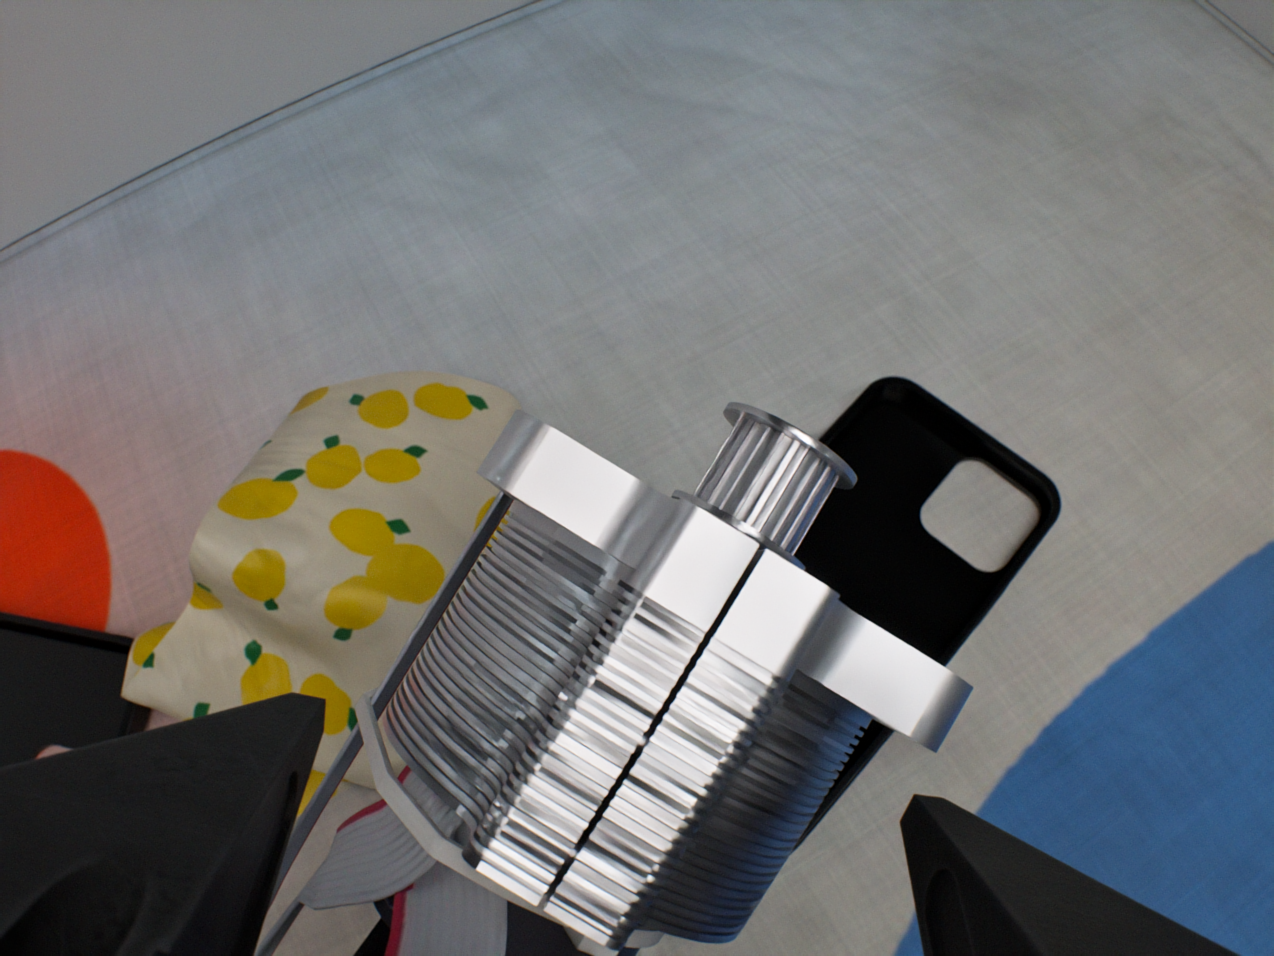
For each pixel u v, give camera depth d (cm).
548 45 46.8
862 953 27.6
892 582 32.8
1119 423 35.5
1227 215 40.1
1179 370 36.5
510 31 47.5
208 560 27.5
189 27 39.7
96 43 37.8
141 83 40.5
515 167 42.9
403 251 40.9
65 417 38.0
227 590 28.4
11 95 37.2
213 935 7.1
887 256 39.6
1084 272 38.8
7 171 39.9
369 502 29.9
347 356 38.5
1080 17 46.7
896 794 29.8
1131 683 30.9
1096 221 40.1
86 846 6.8
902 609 32.3
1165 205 40.5
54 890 6.2
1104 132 42.7
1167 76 44.5
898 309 38.3
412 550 29.7
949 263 39.3
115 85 39.9
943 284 38.8
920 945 27.6
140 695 29.5
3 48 35.4
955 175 41.6
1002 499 34.3
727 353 37.7
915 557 33.1
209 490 36.0
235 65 42.5
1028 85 44.2
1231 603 31.9
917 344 37.5
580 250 40.4
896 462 34.8
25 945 5.8
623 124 43.8
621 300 39.1
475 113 44.7
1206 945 8.6
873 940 27.8
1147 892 27.8
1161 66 44.9
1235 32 46.3
